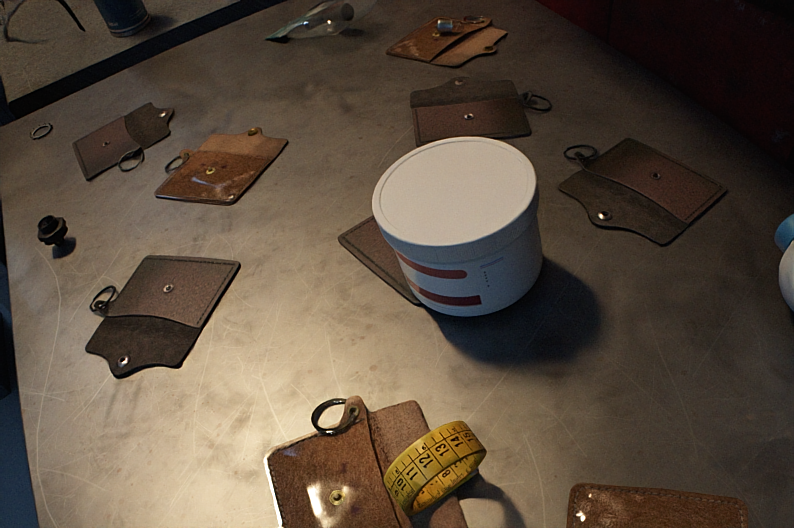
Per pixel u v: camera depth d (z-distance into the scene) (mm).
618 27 596
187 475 424
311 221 514
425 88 589
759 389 398
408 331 449
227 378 453
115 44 758
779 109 479
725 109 534
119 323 494
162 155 603
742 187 481
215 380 454
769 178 483
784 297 400
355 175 534
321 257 493
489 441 405
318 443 415
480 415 414
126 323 493
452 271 392
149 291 501
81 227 570
